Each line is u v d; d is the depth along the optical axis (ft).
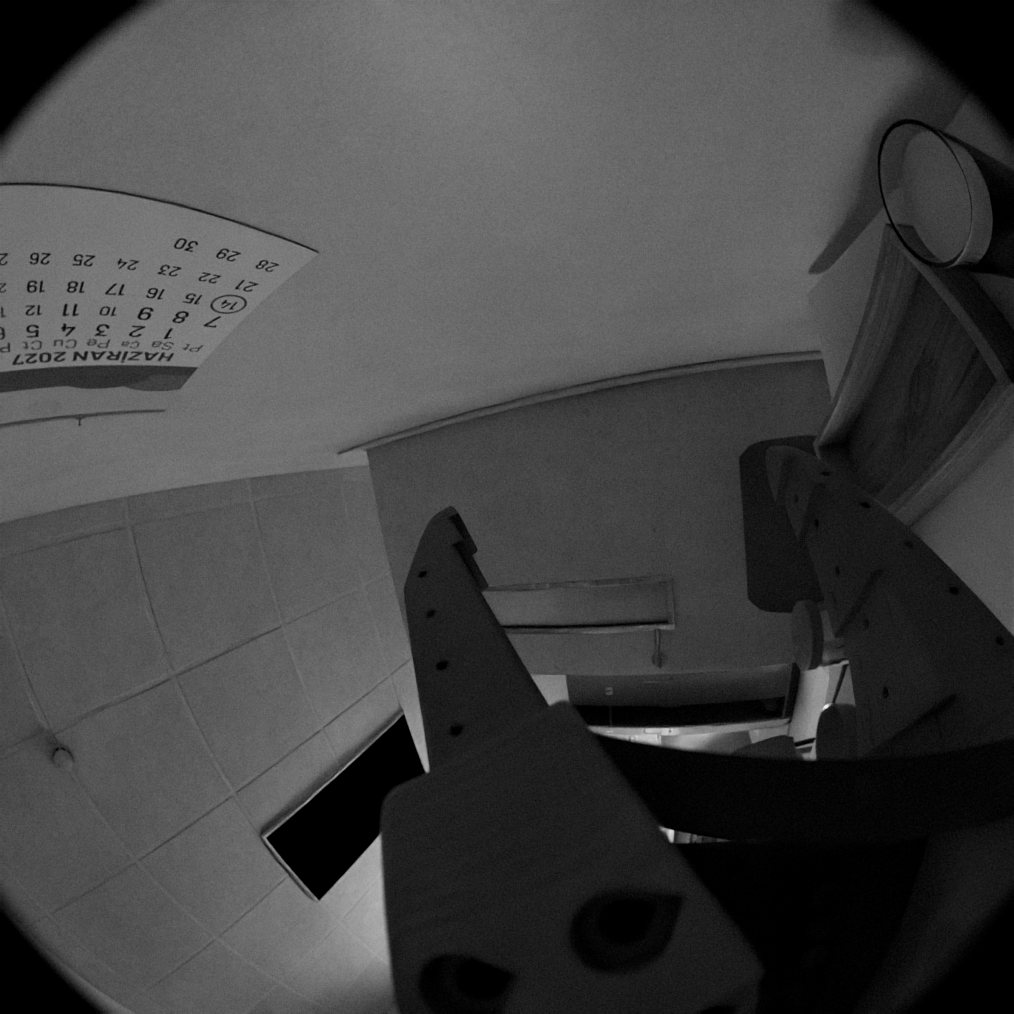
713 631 3.490
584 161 0.611
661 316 1.728
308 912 3.595
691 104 0.384
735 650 3.420
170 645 3.343
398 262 0.959
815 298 1.064
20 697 1.271
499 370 2.455
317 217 0.647
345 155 0.478
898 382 0.662
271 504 5.147
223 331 0.984
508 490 4.097
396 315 1.330
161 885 1.836
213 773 3.357
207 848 2.757
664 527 3.528
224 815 3.236
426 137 0.486
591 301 1.492
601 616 4.019
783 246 0.918
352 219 0.699
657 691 7.985
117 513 2.894
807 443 2.000
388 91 0.342
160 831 2.281
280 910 3.187
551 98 0.411
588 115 0.457
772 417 2.918
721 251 1.026
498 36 0.252
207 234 0.525
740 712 7.914
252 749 4.044
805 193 0.587
